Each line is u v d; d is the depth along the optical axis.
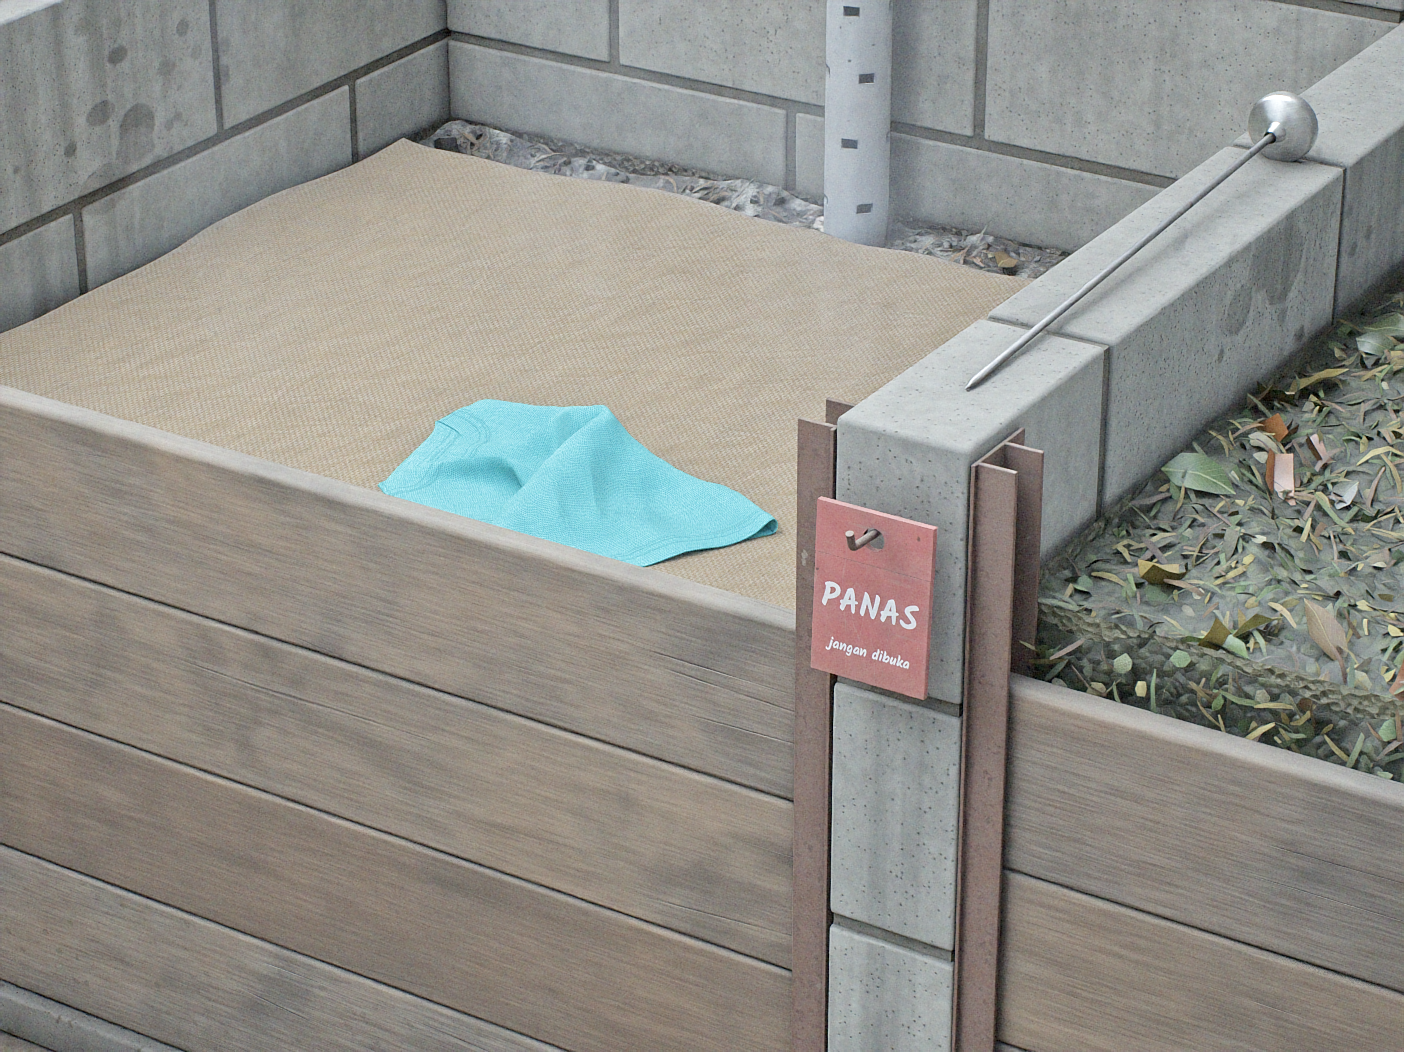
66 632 2.834
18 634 2.865
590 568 2.515
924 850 2.429
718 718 2.502
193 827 2.840
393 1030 2.803
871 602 2.328
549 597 2.544
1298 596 2.397
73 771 2.892
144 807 2.862
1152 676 2.335
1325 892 2.282
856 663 2.351
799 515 2.385
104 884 2.927
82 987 2.990
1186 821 2.320
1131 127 3.237
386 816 2.717
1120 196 3.269
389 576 2.621
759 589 2.674
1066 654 2.364
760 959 2.569
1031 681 2.364
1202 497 2.526
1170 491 2.527
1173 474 2.534
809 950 2.527
